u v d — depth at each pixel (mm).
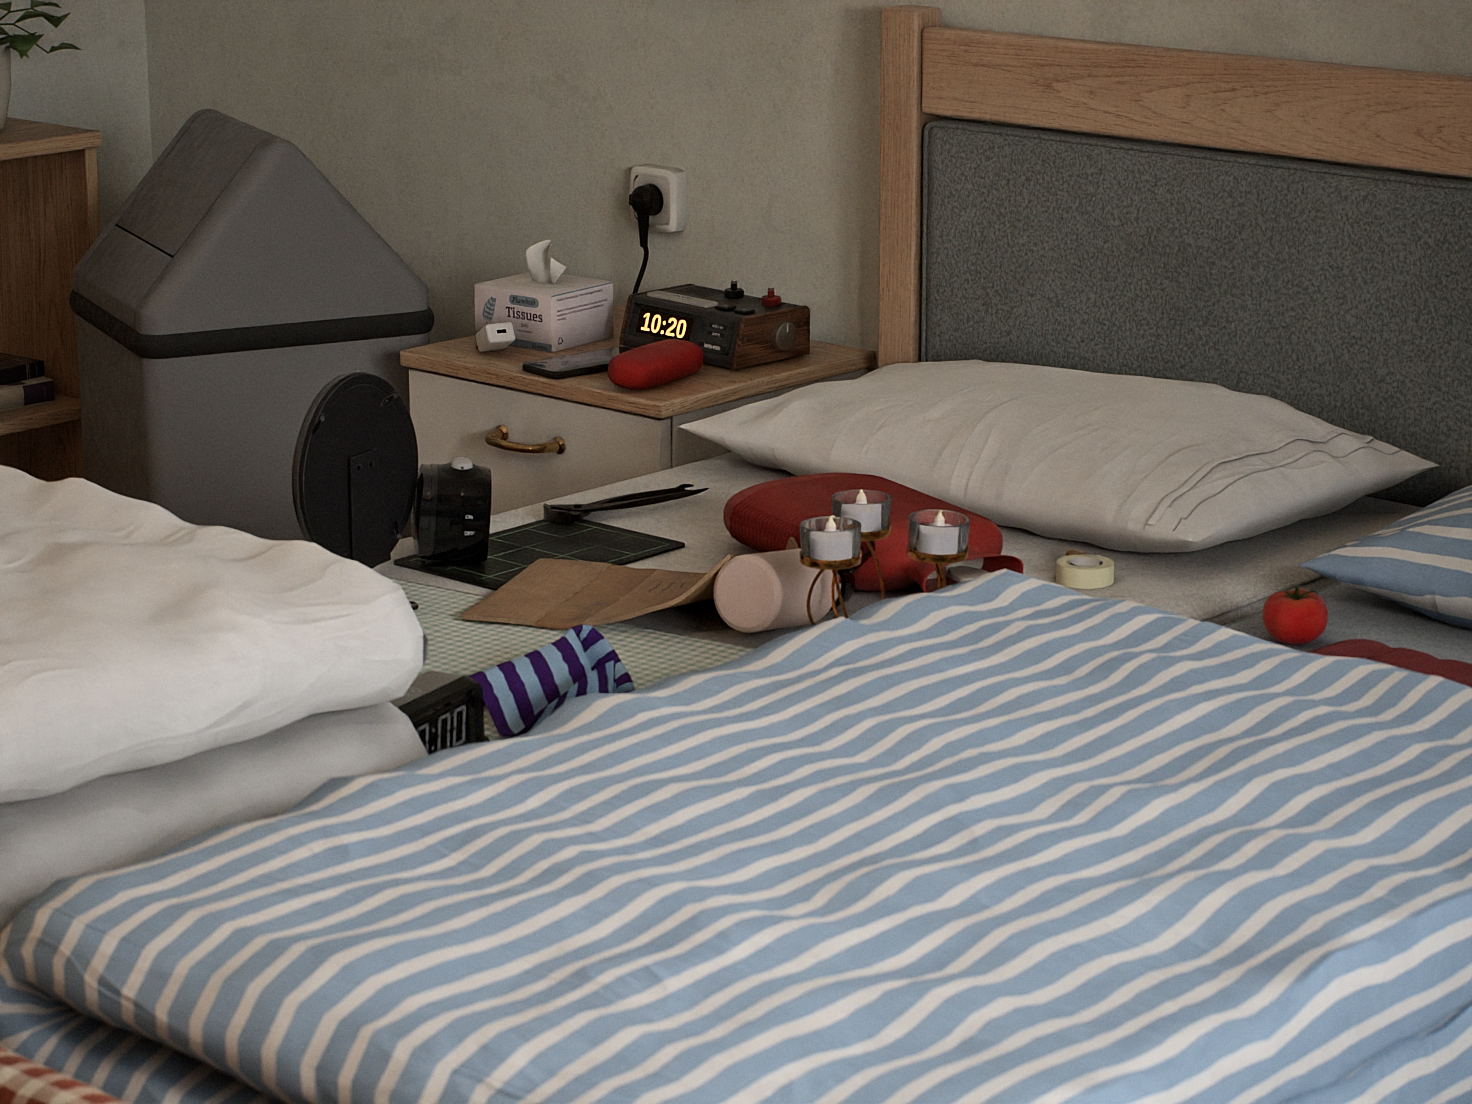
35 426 4535
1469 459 3519
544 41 4399
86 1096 1837
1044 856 2065
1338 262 3575
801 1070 1769
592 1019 1817
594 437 3918
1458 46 3502
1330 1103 1917
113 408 4237
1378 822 2128
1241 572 3272
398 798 2149
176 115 4939
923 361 3995
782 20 4117
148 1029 1926
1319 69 3552
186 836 2346
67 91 4863
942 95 3897
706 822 2124
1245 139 3630
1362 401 3591
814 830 2113
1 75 4474
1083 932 1950
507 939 1936
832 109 4091
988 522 3237
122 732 2281
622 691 2866
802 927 1937
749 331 3984
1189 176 3684
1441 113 3464
